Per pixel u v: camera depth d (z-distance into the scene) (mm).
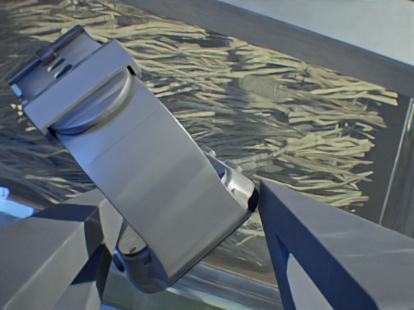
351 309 82
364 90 370
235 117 336
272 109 342
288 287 120
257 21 213
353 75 233
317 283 99
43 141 370
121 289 1085
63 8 343
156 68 303
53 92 107
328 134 363
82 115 105
